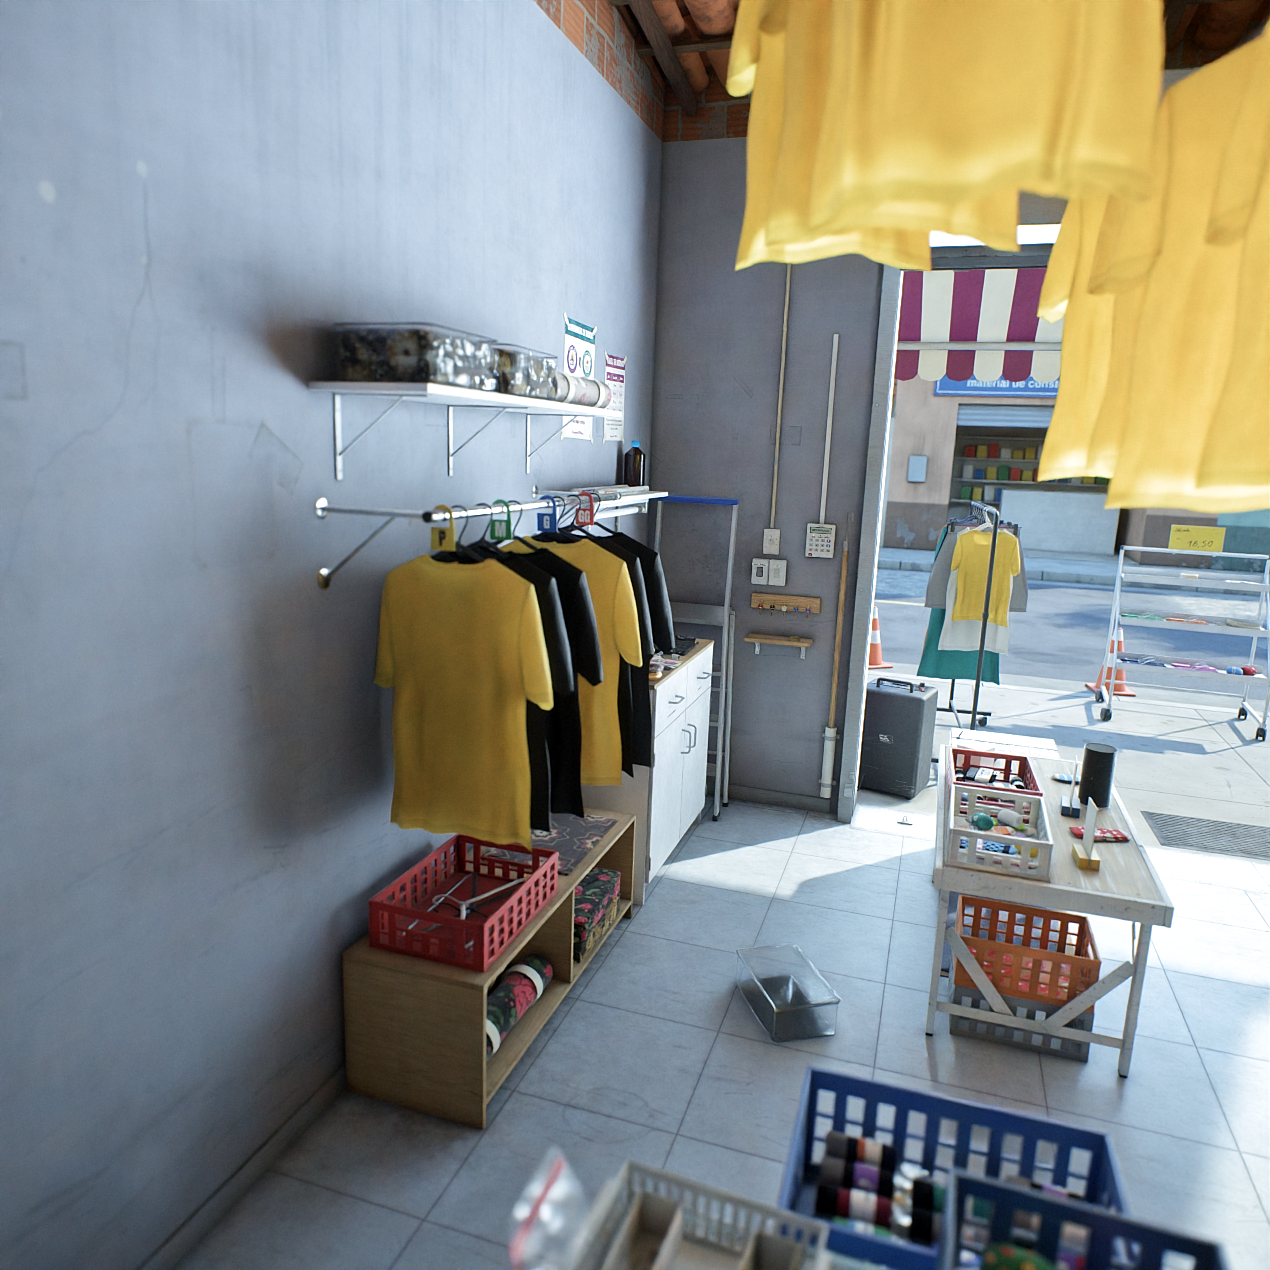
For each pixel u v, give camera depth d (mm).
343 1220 2041
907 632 9152
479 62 2598
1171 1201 2180
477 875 2756
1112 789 3296
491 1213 2074
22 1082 1542
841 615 4221
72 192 1470
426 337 1996
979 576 5015
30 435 1443
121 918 1703
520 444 3082
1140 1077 2618
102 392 1557
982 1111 1529
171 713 1768
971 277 4742
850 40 1253
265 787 2044
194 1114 1934
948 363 5253
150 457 1664
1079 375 2100
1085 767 3113
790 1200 1423
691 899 3557
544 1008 2708
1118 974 2574
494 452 2912
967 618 5068
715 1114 2410
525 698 2168
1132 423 1630
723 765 4593
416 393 2032
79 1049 1643
